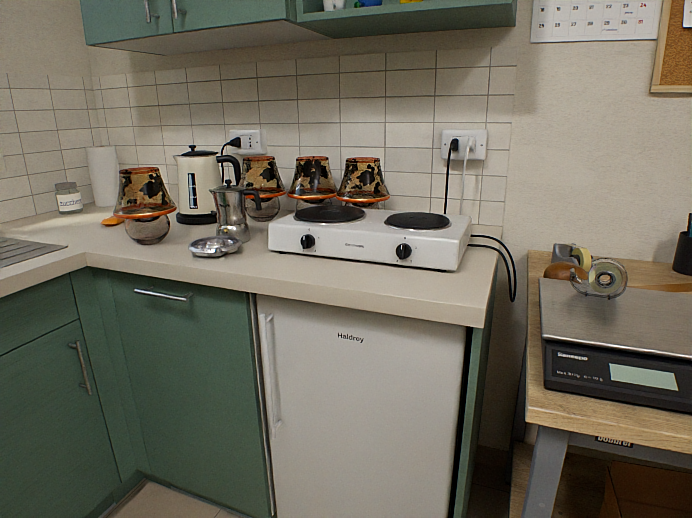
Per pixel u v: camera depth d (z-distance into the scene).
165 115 1.628
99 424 1.251
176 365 1.165
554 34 1.095
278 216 1.463
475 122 1.232
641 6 1.007
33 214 1.556
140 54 1.596
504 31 1.140
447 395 0.892
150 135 1.684
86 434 1.211
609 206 1.173
